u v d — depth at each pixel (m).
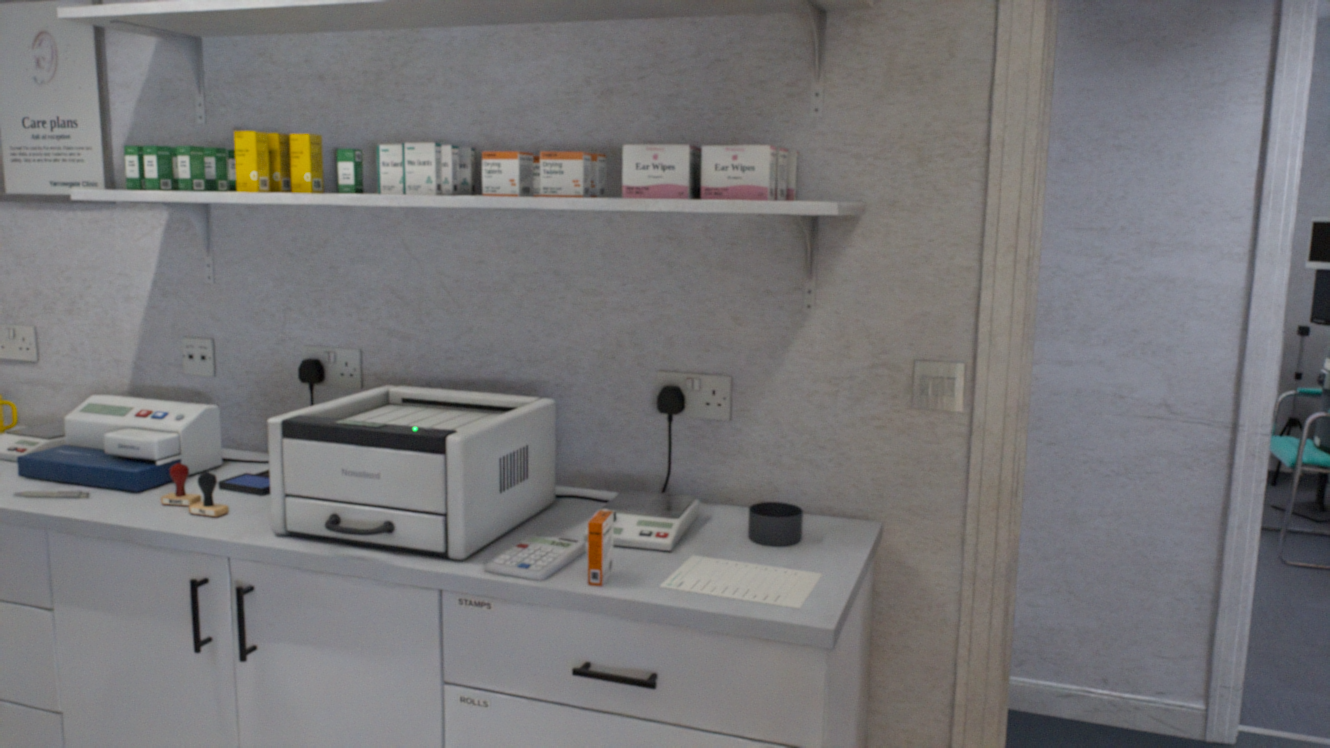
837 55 1.768
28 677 1.916
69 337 2.419
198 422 2.068
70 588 1.848
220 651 1.755
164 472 1.993
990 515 1.781
